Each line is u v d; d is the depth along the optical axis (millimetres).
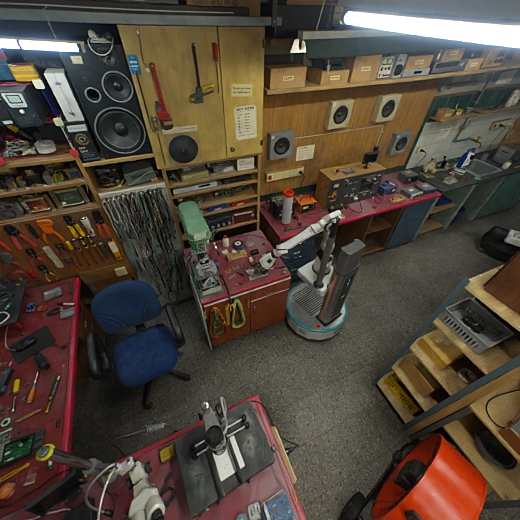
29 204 1790
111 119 1664
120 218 2016
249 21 1398
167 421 2201
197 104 1749
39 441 1419
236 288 2200
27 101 1379
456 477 1438
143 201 2018
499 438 1470
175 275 2695
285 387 2417
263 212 2875
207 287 2067
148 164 1960
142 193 1977
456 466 1483
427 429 1958
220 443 1117
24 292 1972
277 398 2350
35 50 1574
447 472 1447
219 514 1261
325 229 2033
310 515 1845
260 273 2320
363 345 2731
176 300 2825
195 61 1581
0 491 1289
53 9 1139
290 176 2875
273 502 1271
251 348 2671
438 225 4112
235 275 2299
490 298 1332
